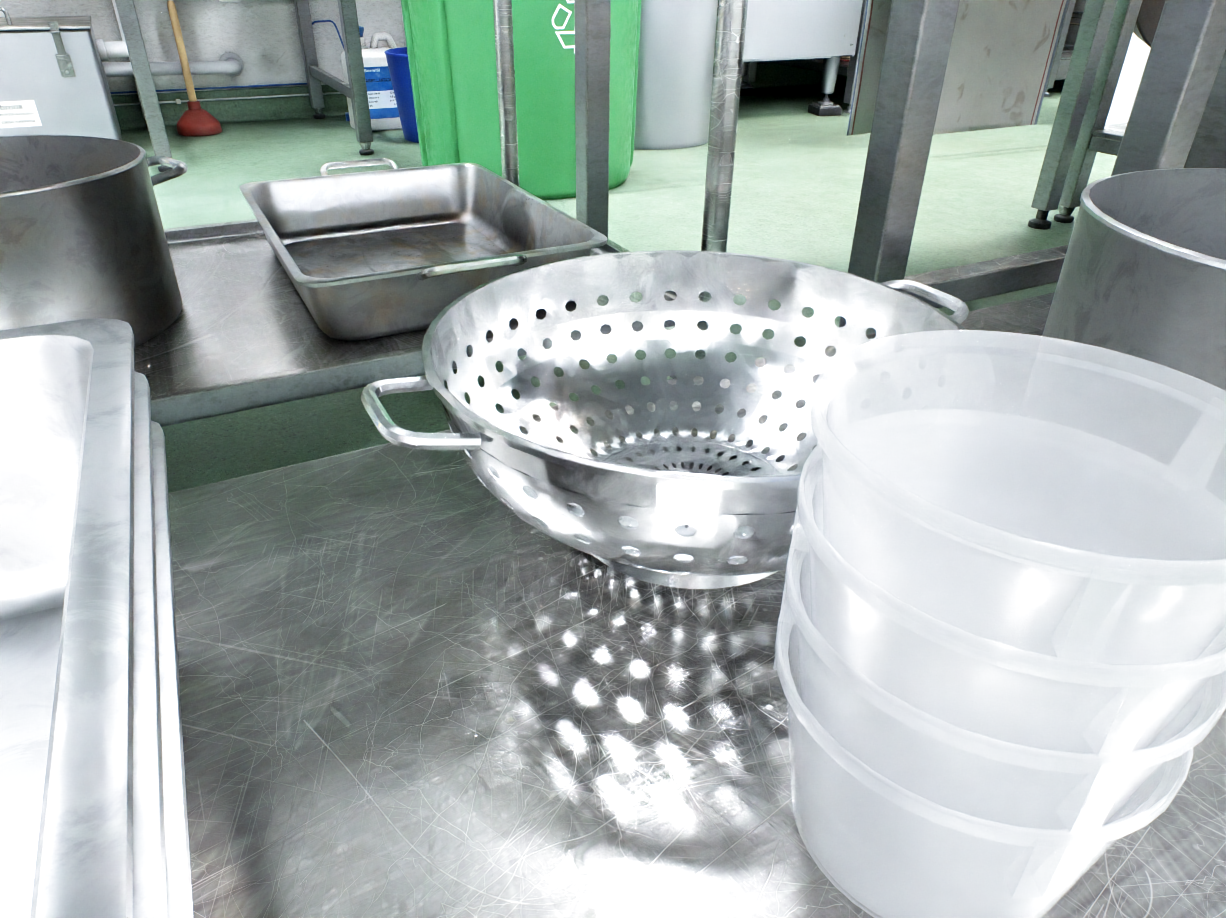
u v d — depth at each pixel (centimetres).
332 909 26.7
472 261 73.5
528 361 49.1
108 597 17.9
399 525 44.5
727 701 34.3
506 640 37.2
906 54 70.7
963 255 168.3
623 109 203.0
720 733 32.9
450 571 41.3
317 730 32.8
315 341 77.6
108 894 12.3
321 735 32.6
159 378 70.6
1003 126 163.2
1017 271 90.2
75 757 14.4
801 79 383.9
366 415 107.3
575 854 28.4
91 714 15.2
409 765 31.4
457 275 77.3
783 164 239.2
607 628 38.0
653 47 238.6
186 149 246.3
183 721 33.1
